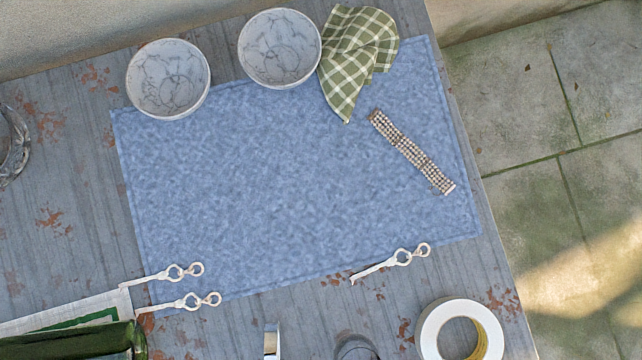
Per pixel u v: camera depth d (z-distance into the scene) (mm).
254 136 971
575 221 1750
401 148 972
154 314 939
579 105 1787
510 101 1785
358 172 967
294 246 953
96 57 986
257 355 938
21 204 959
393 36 969
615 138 1782
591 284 1730
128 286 941
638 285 1731
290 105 978
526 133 1776
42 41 970
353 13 986
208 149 968
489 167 1763
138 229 953
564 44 1806
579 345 1711
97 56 986
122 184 964
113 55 987
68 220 957
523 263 1734
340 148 971
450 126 977
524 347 945
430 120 978
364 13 968
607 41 1809
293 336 942
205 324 942
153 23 1028
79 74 983
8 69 1037
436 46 996
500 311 950
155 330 940
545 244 1741
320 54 919
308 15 999
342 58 939
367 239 956
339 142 972
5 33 907
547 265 1735
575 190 1759
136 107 905
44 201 960
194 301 942
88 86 981
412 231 958
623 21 1816
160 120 972
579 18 1816
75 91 980
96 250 952
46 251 951
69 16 914
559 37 1809
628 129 1781
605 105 1788
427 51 990
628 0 1823
